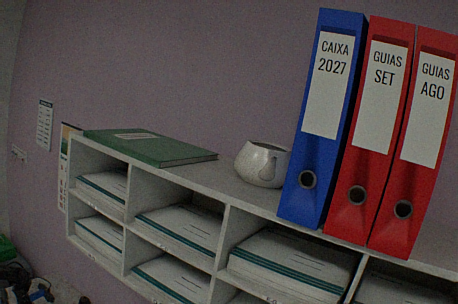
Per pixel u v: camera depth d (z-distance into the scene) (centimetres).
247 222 68.7
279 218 54.9
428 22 60.3
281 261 61.6
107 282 127.0
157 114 102.4
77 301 133.3
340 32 45.1
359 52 45.0
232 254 62.0
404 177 42.6
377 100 43.6
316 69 47.8
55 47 133.6
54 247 149.3
